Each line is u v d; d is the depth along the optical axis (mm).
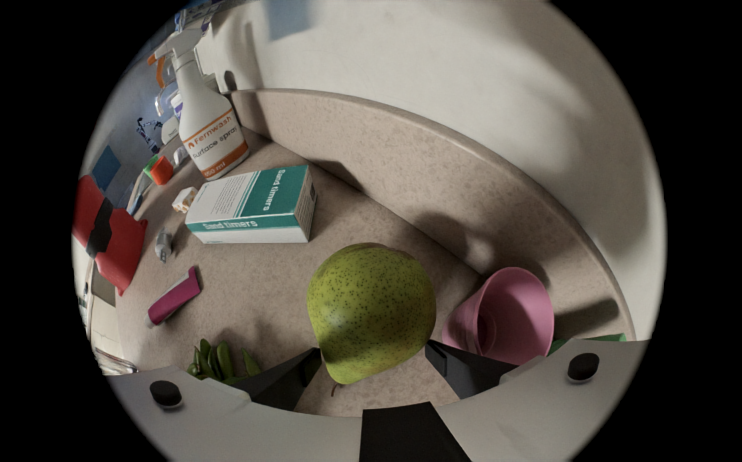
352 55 98
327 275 83
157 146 1205
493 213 105
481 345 121
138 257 145
